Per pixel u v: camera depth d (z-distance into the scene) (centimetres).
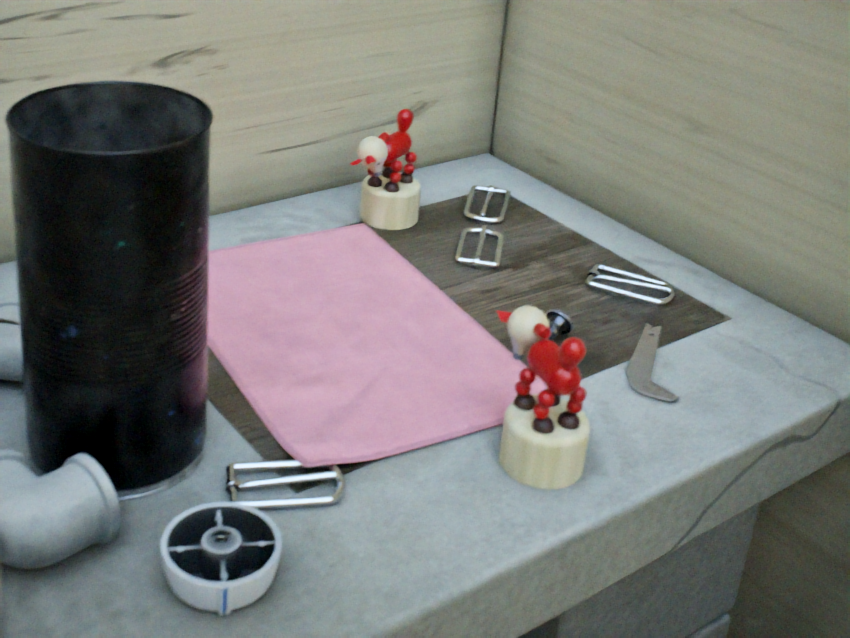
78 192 52.4
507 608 58.0
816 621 86.2
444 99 103.1
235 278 81.7
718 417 69.8
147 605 52.8
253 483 60.5
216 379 70.1
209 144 56.6
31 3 77.1
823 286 80.7
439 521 59.5
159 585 54.0
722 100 85.2
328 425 66.2
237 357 72.2
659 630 78.3
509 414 63.4
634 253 90.0
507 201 96.1
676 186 90.3
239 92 89.7
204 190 56.7
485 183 101.0
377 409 68.0
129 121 61.5
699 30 85.8
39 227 53.9
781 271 83.5
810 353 77.6
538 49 100.6
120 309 54.9
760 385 73.5
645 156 92.4
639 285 83.6
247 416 66.7
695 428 68.6
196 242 56.7
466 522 59.5
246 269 83.1
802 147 80.2
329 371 71.4
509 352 74.9
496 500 61.3
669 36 88.2
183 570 54.3
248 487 60.5
